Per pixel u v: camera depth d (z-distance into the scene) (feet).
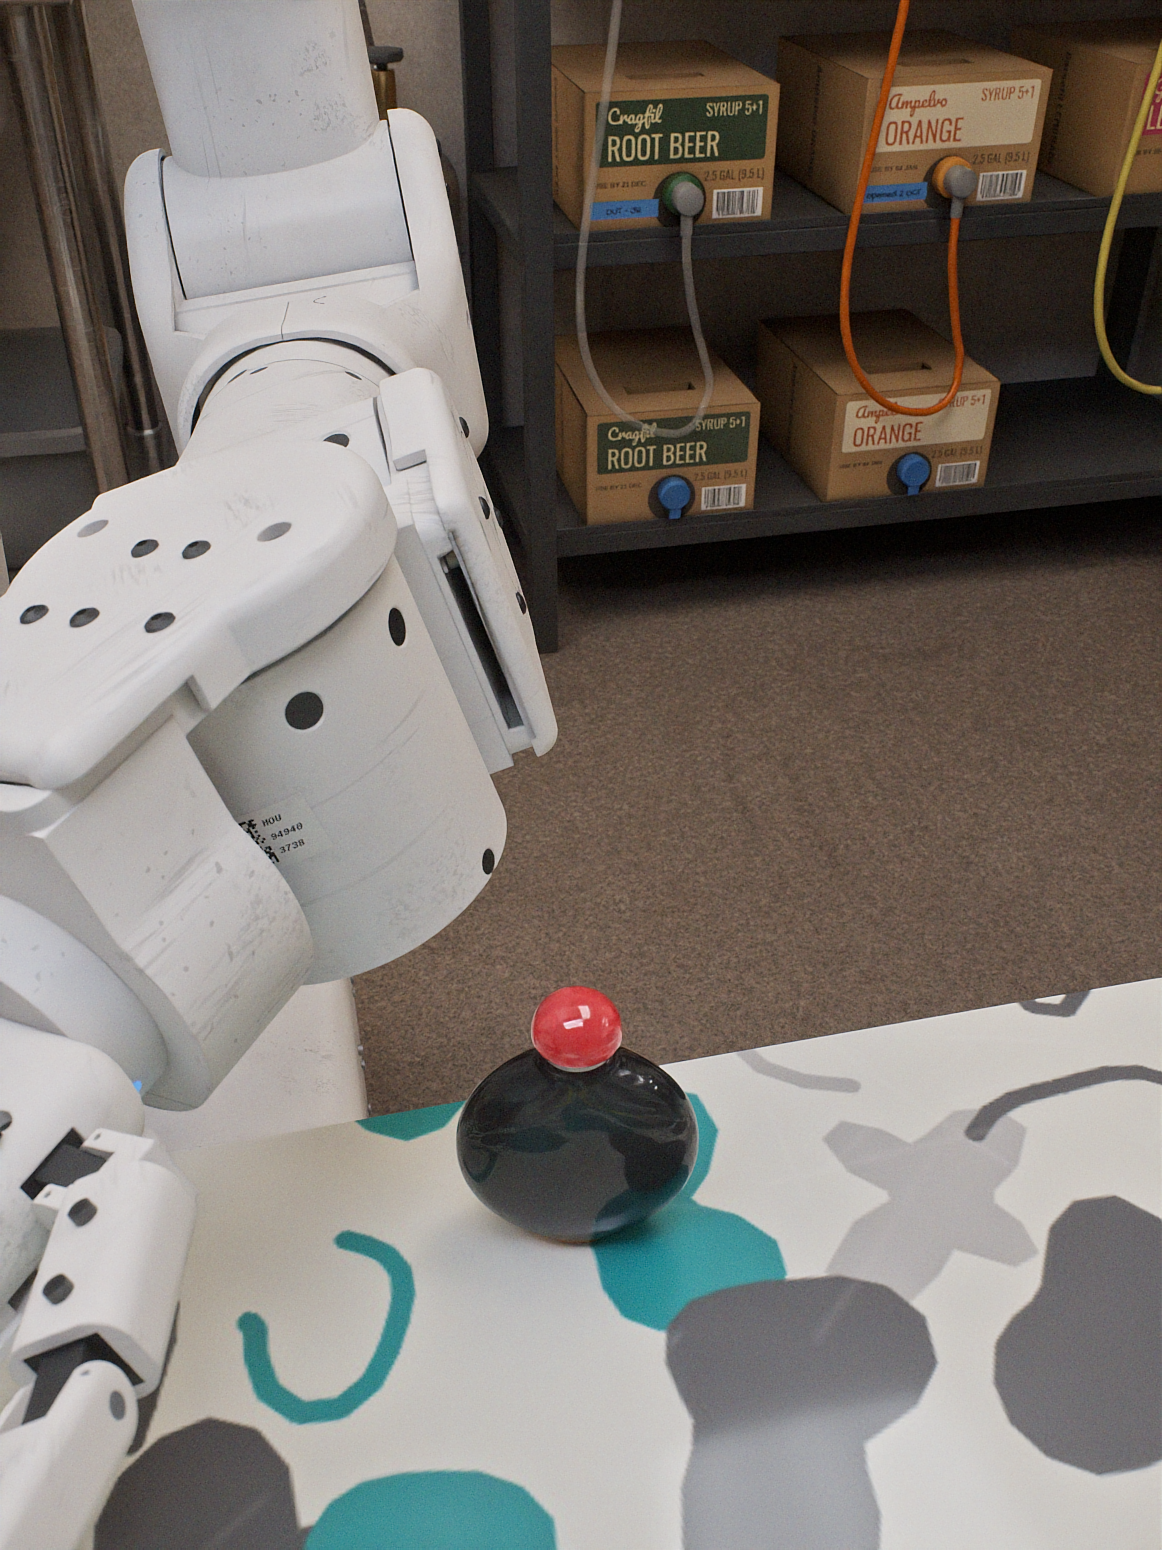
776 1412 1.141
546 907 5.251
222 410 1.444
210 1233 1.280
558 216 6.172
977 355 8.052
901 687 6.485
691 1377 1.166
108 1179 0.749
